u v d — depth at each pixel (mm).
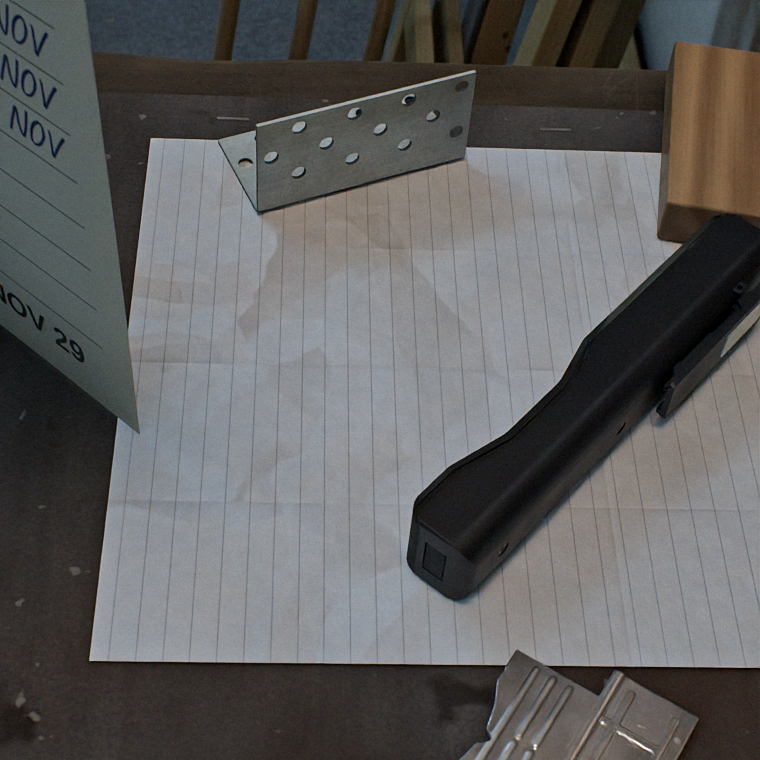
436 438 443
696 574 418
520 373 462
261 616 401
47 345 447
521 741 380
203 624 399
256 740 379
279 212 501
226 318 469
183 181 509
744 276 460
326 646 396
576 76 563
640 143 536
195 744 377
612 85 561
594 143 535
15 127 374
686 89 527
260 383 453
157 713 382
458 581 398
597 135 537
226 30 1662
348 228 498
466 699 390
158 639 395
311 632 399
